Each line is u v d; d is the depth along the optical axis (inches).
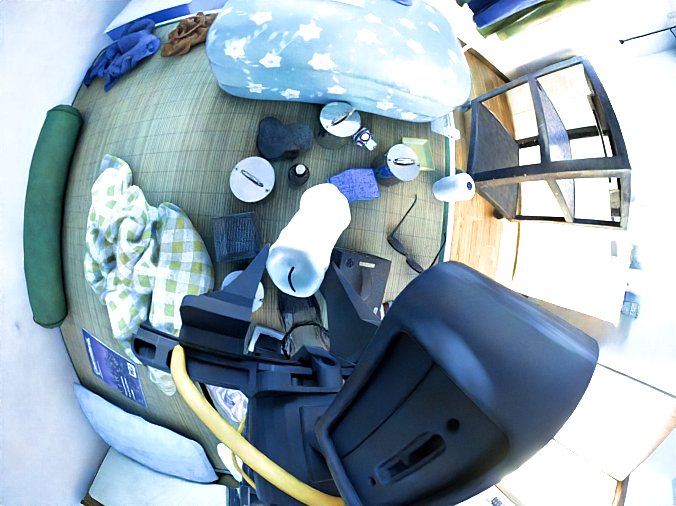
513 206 42.67
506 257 54.46
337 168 17.31
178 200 13.89
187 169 13.78
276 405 2.38
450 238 21.70
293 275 6.00
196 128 13.40
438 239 20.94
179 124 12.76
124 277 9.69
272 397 2.48
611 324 19.80
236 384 2.72
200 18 8.78
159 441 10.90
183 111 12.62
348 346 4.92
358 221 18.34
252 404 2.58
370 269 14.11
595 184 23.01
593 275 24.99
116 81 7.92
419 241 20.28
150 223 11.70
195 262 13.12
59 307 6.79
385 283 14.66
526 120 43.31
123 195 9.87
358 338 4.68
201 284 12.97
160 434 11.69
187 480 12.27
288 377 2.45
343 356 5.01
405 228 19.67
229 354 2.87
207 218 14.88
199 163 14.04
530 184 47.49
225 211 15.26
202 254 13.60
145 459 8.89
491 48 36.28
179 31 8.77
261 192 13.00
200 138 13.69
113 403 11.19
